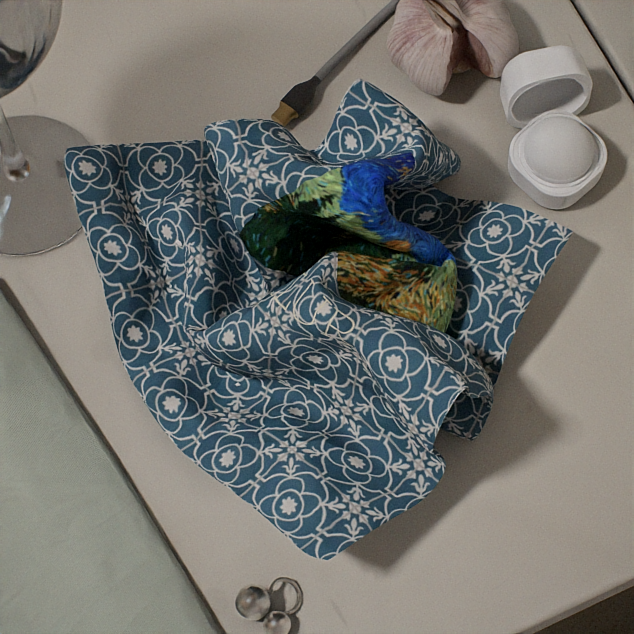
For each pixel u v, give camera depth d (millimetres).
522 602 673
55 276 730
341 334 641
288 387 696
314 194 657
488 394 655
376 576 678
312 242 696
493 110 758
